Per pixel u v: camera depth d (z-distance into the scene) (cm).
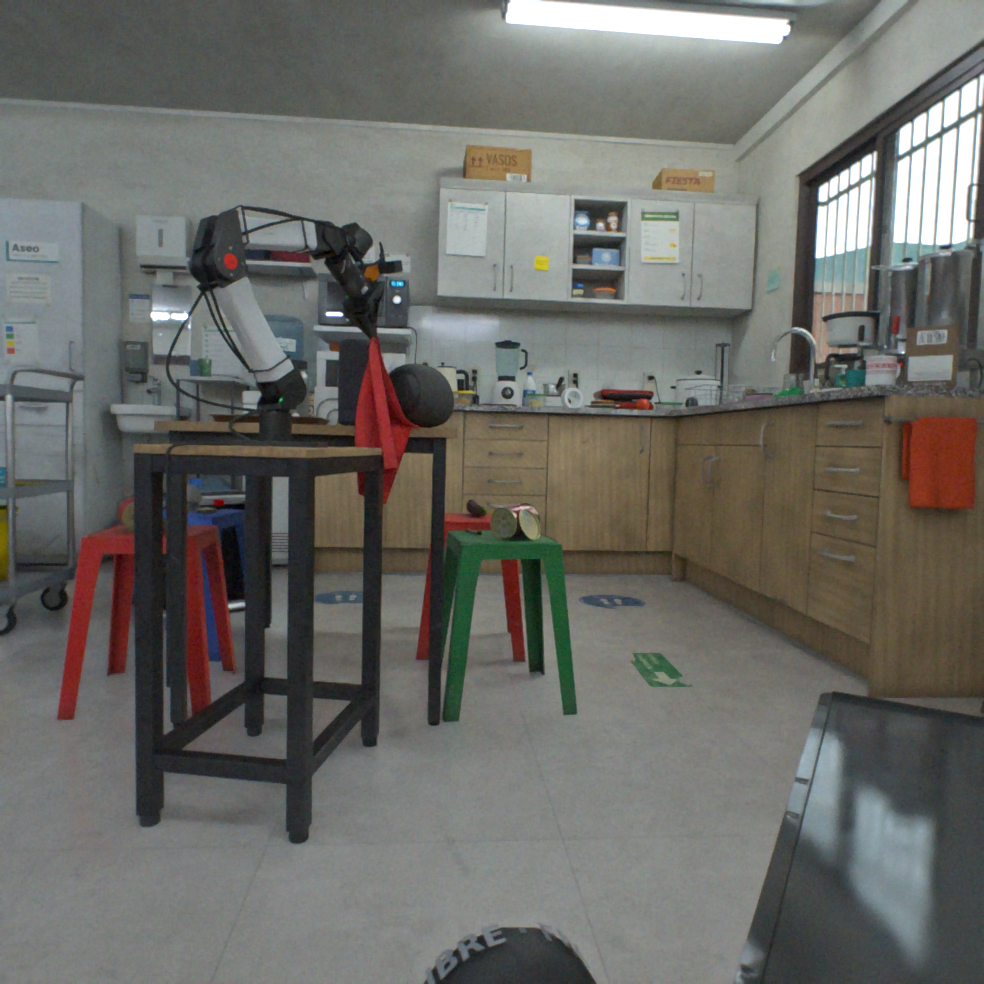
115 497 400.0
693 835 130.1
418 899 110.0
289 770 123.3
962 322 219.9
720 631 275.7
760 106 377.8
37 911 105.0
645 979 94.7
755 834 131.0
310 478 120.9
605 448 373.6
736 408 290.9
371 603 161.6
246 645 166.5
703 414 341.8
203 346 408.8
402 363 379.6
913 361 210.4
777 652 249.1
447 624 212.9
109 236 386.1
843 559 215.4
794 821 55.0
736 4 291.6
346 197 410.2
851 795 59.4
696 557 341.9
